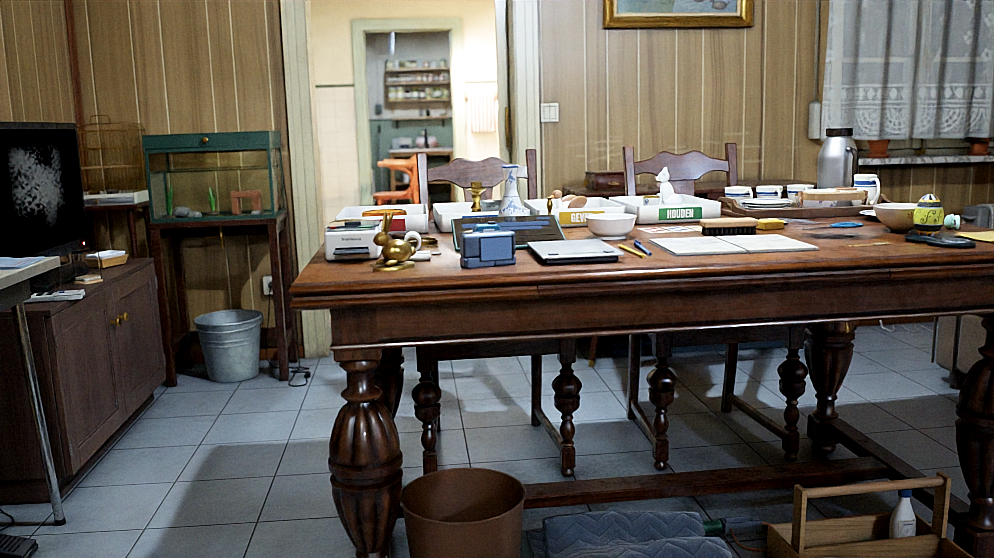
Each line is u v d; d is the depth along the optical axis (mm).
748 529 2053
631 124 3766
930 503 1951
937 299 1649
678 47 3726
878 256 1557
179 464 2589
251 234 3604
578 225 2114
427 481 1801
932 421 2755
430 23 7987
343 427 1564
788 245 1666
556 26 3651
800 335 2408
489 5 8033
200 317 3528
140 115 3530
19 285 2018
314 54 7940
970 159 3795
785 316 1621
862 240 1753
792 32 3769
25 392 2255
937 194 3990
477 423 2889
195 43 3501
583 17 3657
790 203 2239
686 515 1914
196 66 3519
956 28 3647
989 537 1772
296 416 3010
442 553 1602
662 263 1536
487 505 1828
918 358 3486
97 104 3502
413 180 7612
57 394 2268
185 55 3506
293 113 3581
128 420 2941
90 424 2477
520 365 3579
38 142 2616
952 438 2601
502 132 3930
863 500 2202
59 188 2768
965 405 1754
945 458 2450
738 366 3463
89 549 2053
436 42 11455
